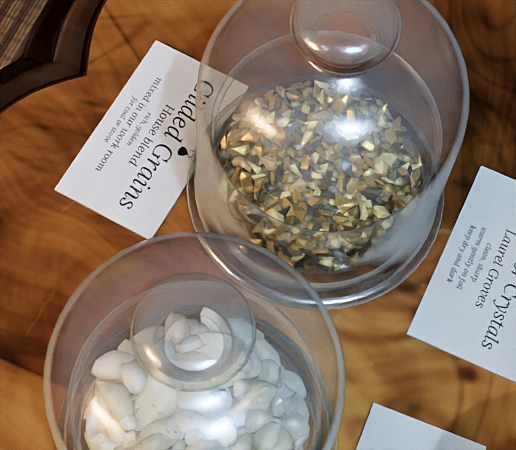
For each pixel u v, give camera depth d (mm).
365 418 445
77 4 513
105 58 499
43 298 459
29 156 481
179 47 502
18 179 477
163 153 482
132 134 485
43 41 524
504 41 508
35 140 484
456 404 448
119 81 495
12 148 482
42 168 479
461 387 450
